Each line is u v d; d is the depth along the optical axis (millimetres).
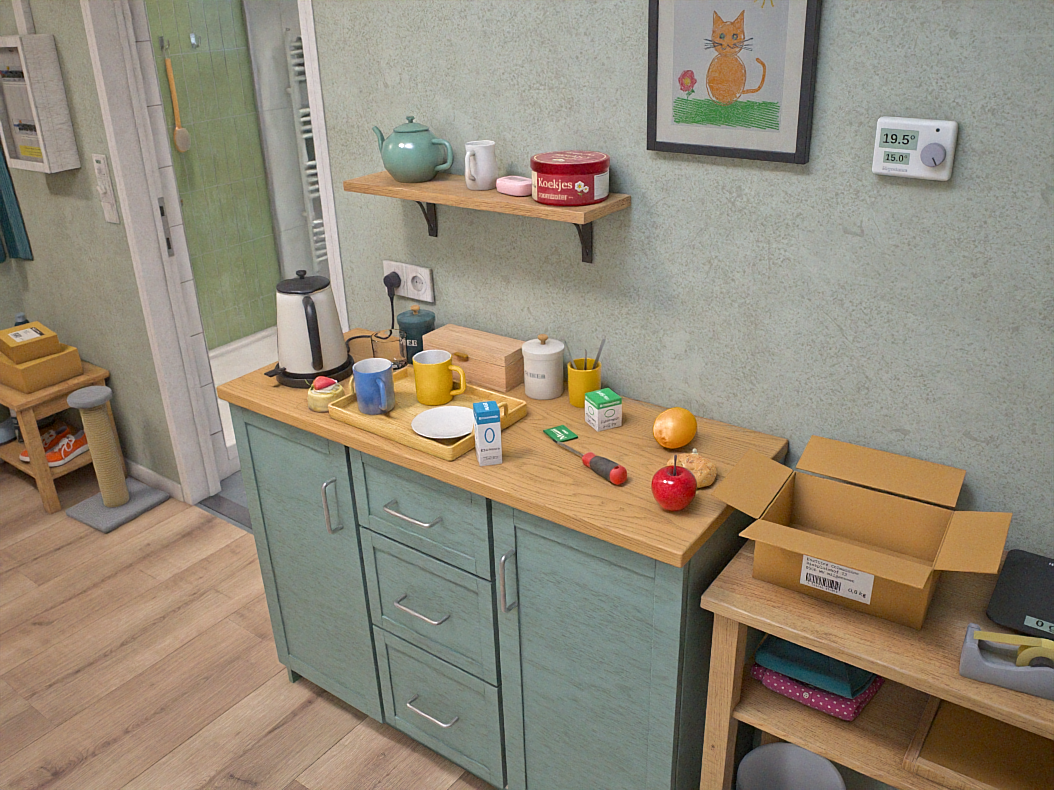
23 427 3059
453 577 1752
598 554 1492
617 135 1671
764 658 1528
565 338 1922
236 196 4236
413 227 2073
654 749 1584
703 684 1606
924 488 1459
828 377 1592
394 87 1955
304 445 1907
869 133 1401
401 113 1970
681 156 1609
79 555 2961
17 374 3059
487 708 1845
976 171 1327
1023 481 1448
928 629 1323
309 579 2098
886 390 1536
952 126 1304
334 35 2005
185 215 4034
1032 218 1304
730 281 1641
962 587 1411
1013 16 1225
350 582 1985
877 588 1334
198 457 3213
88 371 3247
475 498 1628
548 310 1922
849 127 1416
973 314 1404
